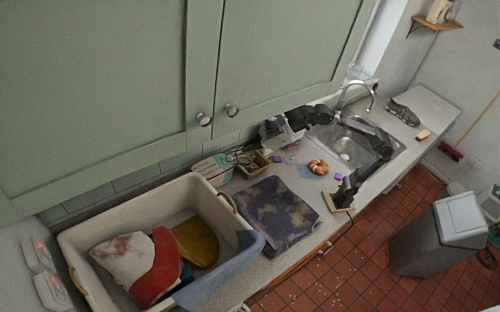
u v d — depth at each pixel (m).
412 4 1.456
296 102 0.784
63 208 0.892
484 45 1.870
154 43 0.396
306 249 1.062
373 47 1.729
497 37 1.749
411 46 1.941
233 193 1.217
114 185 0.992
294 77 0.701
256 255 0.871
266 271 0.978
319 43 0.659
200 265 0.927
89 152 0.461
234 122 0.666
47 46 0.294
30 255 0.529
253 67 0.578
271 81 0.653
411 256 1.722
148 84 0.445
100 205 1.013
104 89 0.397
